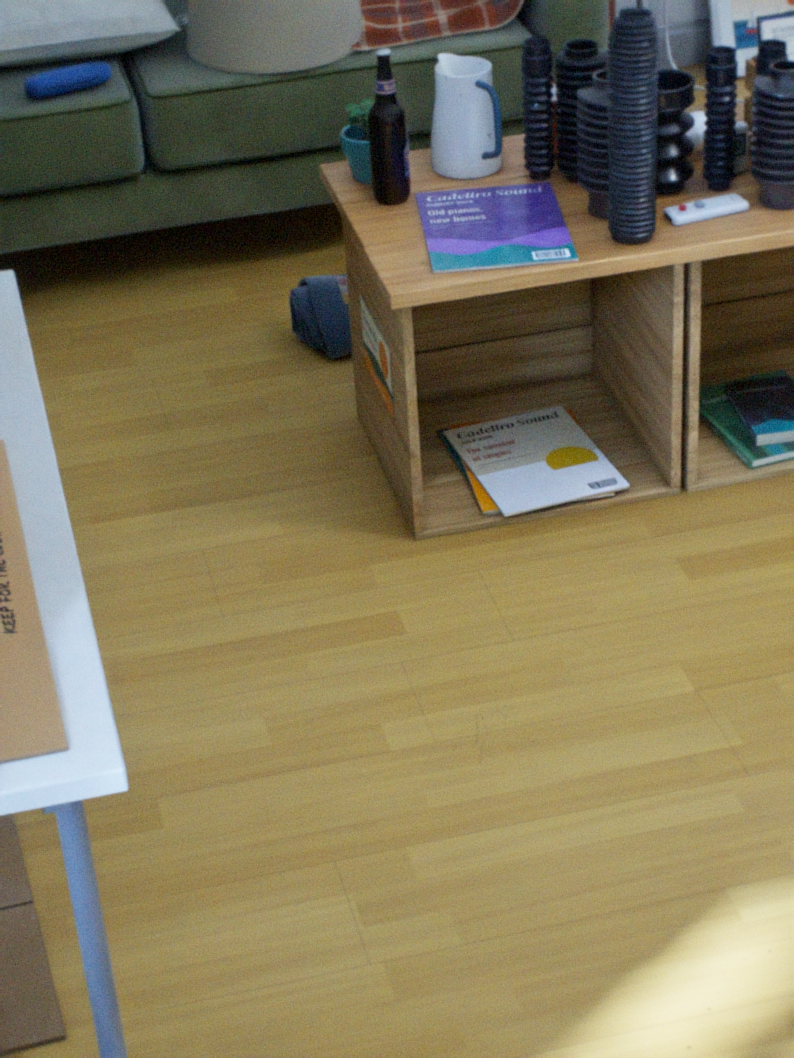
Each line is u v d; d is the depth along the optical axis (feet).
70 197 12.824
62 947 8.558
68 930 8.639
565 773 9.298
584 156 10.424
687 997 8.132
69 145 12.571
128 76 13.242
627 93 9.912
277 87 12.714
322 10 12.647
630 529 10.905
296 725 9.693
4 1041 8.100
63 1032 8.124
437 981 8.281
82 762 5.832
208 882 8.836
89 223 12.934
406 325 10.284
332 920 8.603
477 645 10.133
